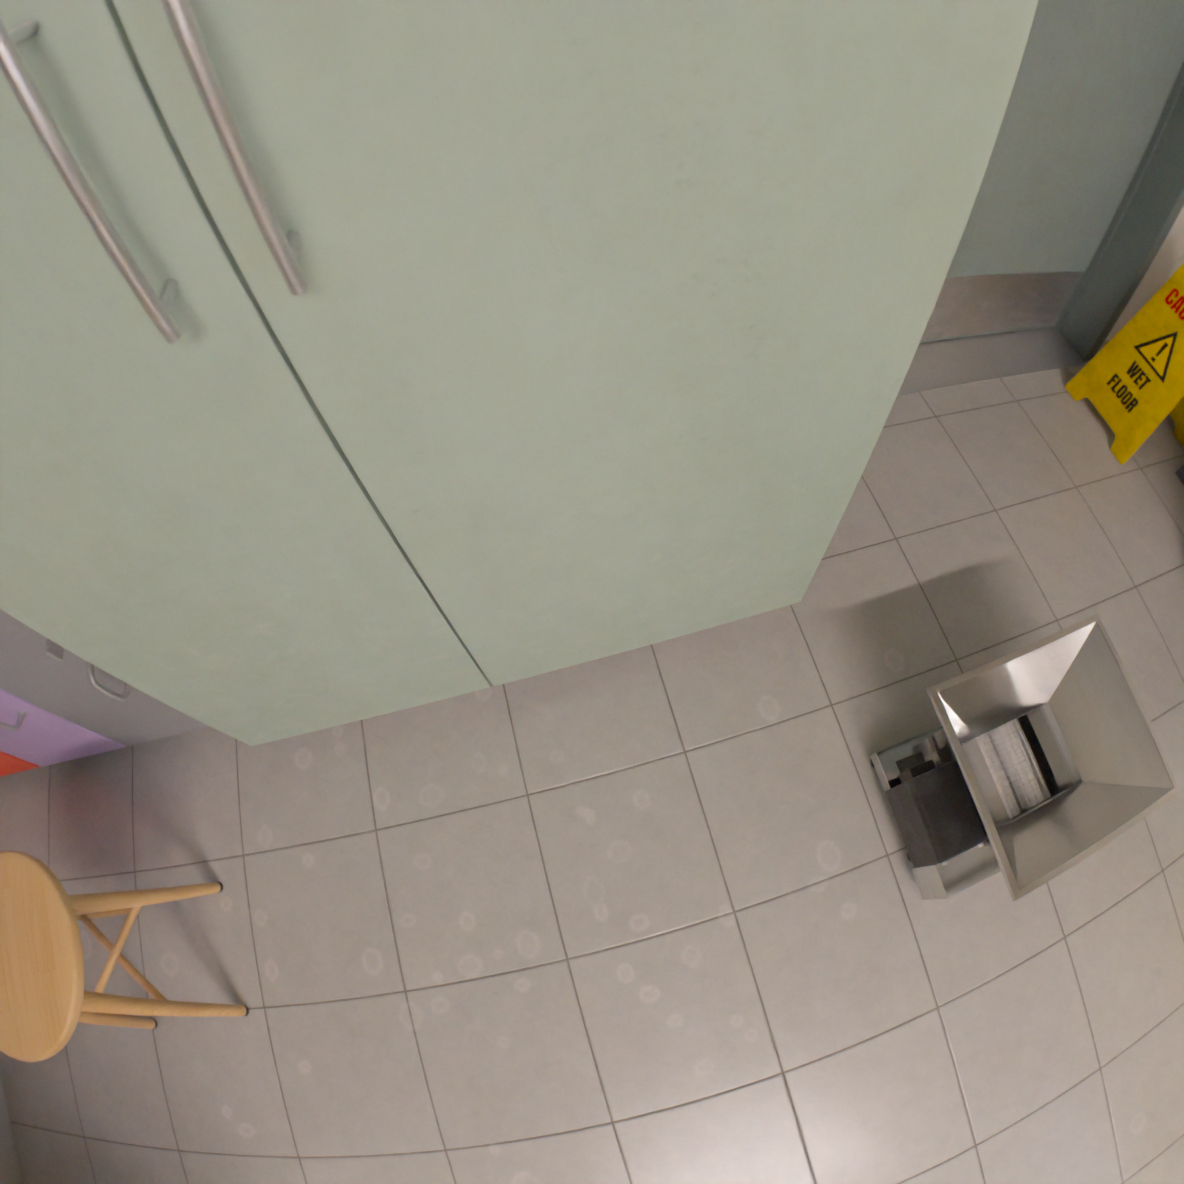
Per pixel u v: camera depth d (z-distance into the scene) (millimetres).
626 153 359
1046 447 1407
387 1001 934
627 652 1217
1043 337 1600
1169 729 1050
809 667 1182
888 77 330
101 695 890
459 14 255
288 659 823
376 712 1075
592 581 865
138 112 233
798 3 279
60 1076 801
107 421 404
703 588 982
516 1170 791
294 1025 908
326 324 411
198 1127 793
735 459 701
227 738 1167
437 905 1013
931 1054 836
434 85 288
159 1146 761
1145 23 709
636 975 947
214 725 949
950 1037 846
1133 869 932
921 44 307
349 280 386
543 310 459
